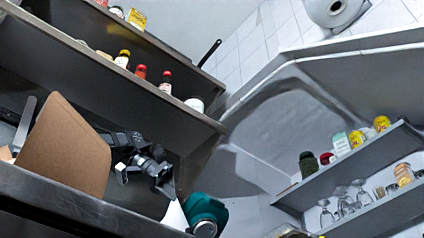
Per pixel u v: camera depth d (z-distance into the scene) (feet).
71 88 5.241
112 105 5.461
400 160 6.282
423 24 3.940
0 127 4.482
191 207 4.212
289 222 7.167
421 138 5.927
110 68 4.838
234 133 7.232
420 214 5.608
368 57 4.977
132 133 4.237
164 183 4.095
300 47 5.561
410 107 5.824
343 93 6.406
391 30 4.261
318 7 4.690
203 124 5.736
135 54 6.117
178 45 8.071
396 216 5.602
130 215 1.968
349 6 4.679
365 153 6.165
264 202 7.022
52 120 2.343
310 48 5.433
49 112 2.340
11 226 1.587
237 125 7.088
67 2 5.493
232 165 7.047
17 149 4.279
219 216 4.344
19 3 5.064
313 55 5.602
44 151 2.220
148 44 5.988
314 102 6.700
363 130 6.632
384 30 4.349
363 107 6.597
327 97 6.617
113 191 4.993
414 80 5.028
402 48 4.228
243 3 7.418
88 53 4.728
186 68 6.313
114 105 5.461
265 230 6.568
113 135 4.052
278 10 6.701
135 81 5.008
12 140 4.485
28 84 5.106
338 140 6.674
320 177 6.596
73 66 4.986
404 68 4.856
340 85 6.171
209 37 7.940
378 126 6.010
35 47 4.781
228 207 6.293
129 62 6.224
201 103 5.850
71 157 2.411
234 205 6.422
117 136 4.103
